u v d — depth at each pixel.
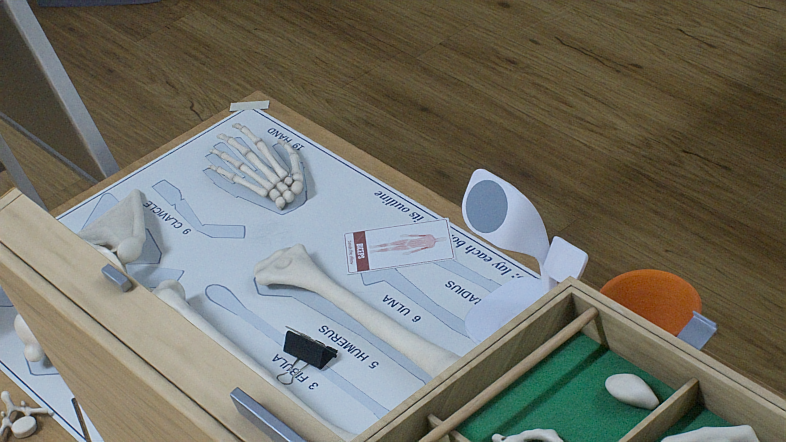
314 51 3.550
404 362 1.585
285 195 1.796
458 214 1.768
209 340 0.767
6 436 1.566
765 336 2.666
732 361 2.628
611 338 1.330
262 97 2.002
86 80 3.560
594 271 2.847
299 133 1.928
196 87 3.486
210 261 1.749
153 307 0.793
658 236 2.905
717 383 1.244
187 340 0.771
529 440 1.260
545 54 3.435
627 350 1.320
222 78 3.503
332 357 1.596
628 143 3.143
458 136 3.227
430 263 1.704
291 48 3.571
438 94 3.357
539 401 1.302
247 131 1.867
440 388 1.264
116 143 3.345
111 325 0.791
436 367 1.518
